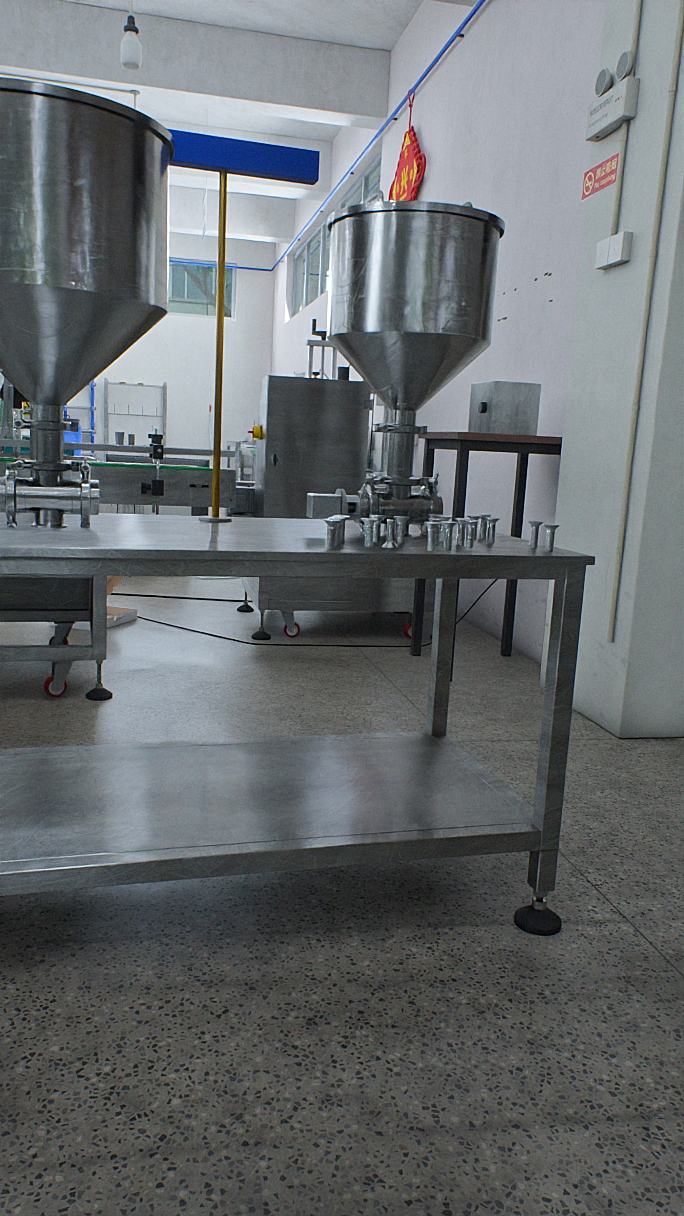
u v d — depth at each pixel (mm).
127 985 1513
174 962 1584
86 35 6101
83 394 11971
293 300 11184
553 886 1747
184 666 3600
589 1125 1258
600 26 3521
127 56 4452
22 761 1938
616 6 3063
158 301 1550
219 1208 1094
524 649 4104
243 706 3103
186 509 6064
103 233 1427
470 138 4888
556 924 1747
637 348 2883
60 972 1541
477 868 1994
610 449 3036
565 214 3773
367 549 1559
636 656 2919
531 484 4053
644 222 2859
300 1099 1275
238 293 12132
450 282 1601
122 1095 1267
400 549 1585
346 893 1853
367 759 2054
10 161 1362
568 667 1667
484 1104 1285
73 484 1641
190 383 12218
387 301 1604
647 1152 1217
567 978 1599
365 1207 1105
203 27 6233
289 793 1833
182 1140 1193
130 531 1649
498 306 4463
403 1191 1131
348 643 4165
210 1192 1116
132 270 1477
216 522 1909
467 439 3388
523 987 1565
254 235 10521
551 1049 1409
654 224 2767
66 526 1659
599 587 3095
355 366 1739
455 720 3068
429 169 5582
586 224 3230
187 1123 1222
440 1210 1107
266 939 1670
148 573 1429
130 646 3891
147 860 1518
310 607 4179
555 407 3830
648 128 2850
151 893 1815
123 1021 1422
